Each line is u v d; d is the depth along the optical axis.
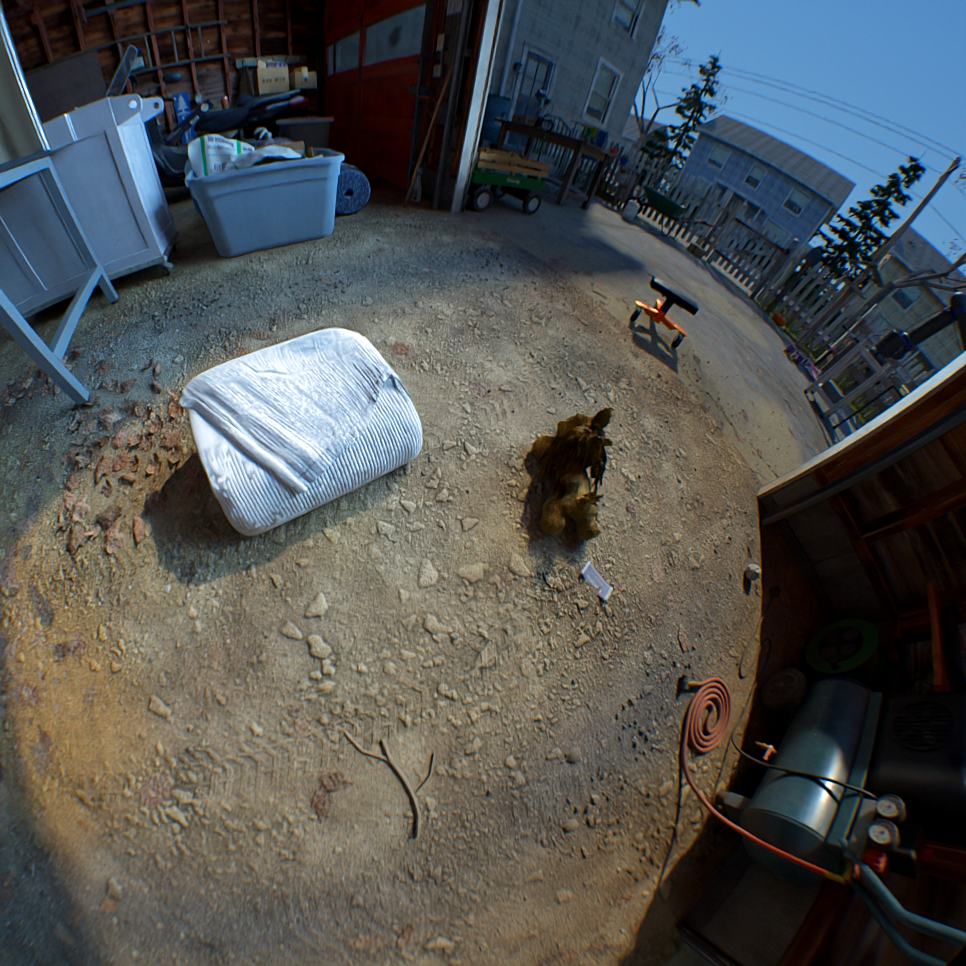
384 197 1.994
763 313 2.293
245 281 1.170
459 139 1.451
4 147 0.352
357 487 0.665
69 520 0.546
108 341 0.936
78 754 0.246
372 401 0.625
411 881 0.205
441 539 0.633
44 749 0.218
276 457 0.542
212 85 2.032
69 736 0.263
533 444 0.757
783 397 1.169
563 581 0.581
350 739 0.389
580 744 0.370
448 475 0.723
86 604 0.448
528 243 1.678
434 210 1.869
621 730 0.375
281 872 0.198
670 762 0.298
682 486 0.734
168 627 0.466
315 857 0.230
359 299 1.112
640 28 2.149
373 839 0.266
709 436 0.871
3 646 0.314
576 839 0.232
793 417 1.062
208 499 0.639
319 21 1.705
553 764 0.352
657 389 0.985
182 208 1.938
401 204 1.901
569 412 0.868
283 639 0.493
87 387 0.797
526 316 1.145
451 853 0.246
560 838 0.241
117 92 1.525
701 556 0.602
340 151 2.834
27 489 0.561
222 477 0.510
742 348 1.422
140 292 1.128
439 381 0.892
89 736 0.281
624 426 0.854
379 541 0.623
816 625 0.393
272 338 0.958
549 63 3.027
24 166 0.381
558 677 0.461
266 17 1.562
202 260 1.299
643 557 0.609
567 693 0.439
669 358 1.133
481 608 0.552
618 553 0.618
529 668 0.477
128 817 0.198
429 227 1.636
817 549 0.469
